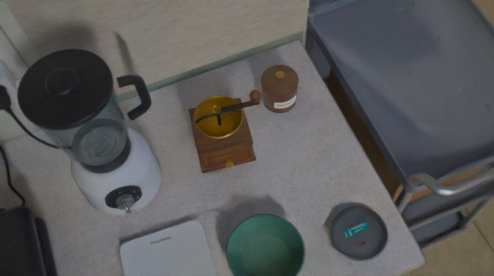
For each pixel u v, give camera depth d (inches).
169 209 43.60
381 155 53.78
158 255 41.09
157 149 46.28
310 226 42.39
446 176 44.48
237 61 50.38
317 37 52.33
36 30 38.37
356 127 57.78
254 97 40.40
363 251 41.13
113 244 42.40
